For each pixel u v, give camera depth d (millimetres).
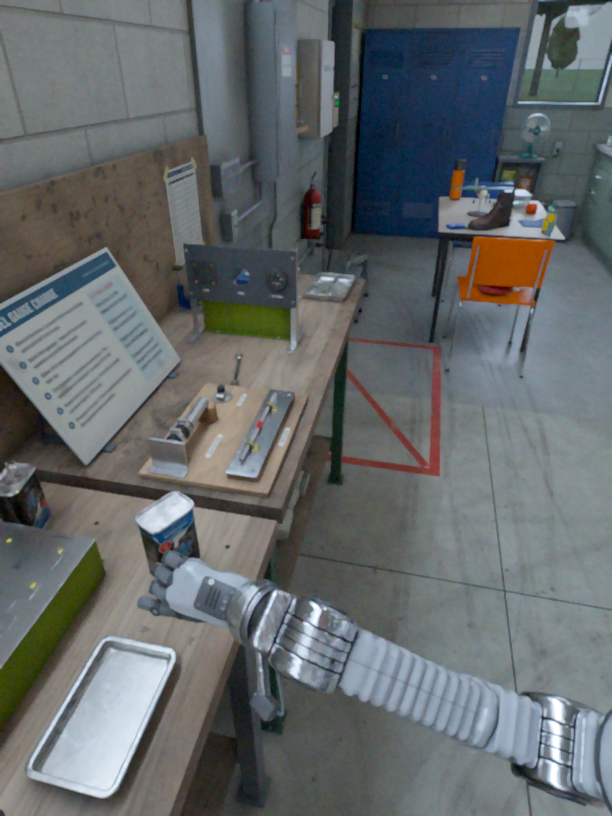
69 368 1017
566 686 1556
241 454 969
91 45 1173
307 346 1431
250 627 502
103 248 1245
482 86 4794
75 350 1044
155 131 1487
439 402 2869
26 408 1056
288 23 2142
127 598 752
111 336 1144
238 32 1943
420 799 1315
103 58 1220
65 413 979
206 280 1382
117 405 1101
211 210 1848
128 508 905
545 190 5539
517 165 5471
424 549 1996
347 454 2483
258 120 2164
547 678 1576
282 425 1095
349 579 1878
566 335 3593
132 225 1357
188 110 1669
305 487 1920
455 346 3446
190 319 1581
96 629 711
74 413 997
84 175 1143
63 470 990
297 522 1810
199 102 1713
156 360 1256
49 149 1085
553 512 2164
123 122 1330
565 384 3038
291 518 1781
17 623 634
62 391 987
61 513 895
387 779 1351
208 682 650
